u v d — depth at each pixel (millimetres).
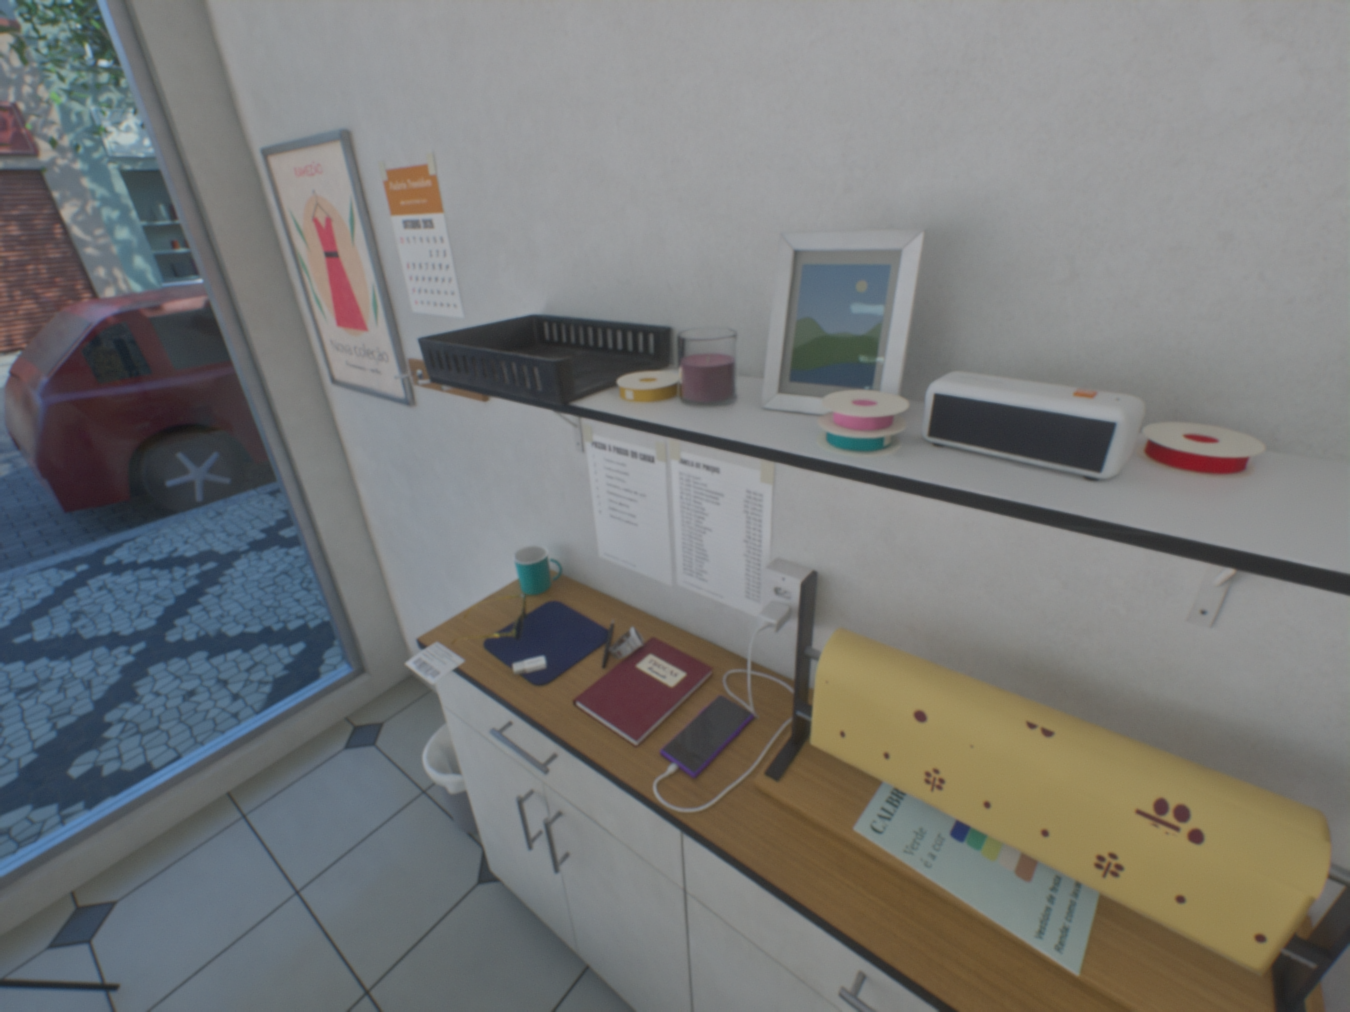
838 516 916
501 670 1169
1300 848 557
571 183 991
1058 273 633
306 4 1244
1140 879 642
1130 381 630
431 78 1100
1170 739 741
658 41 807
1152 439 567
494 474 1488
